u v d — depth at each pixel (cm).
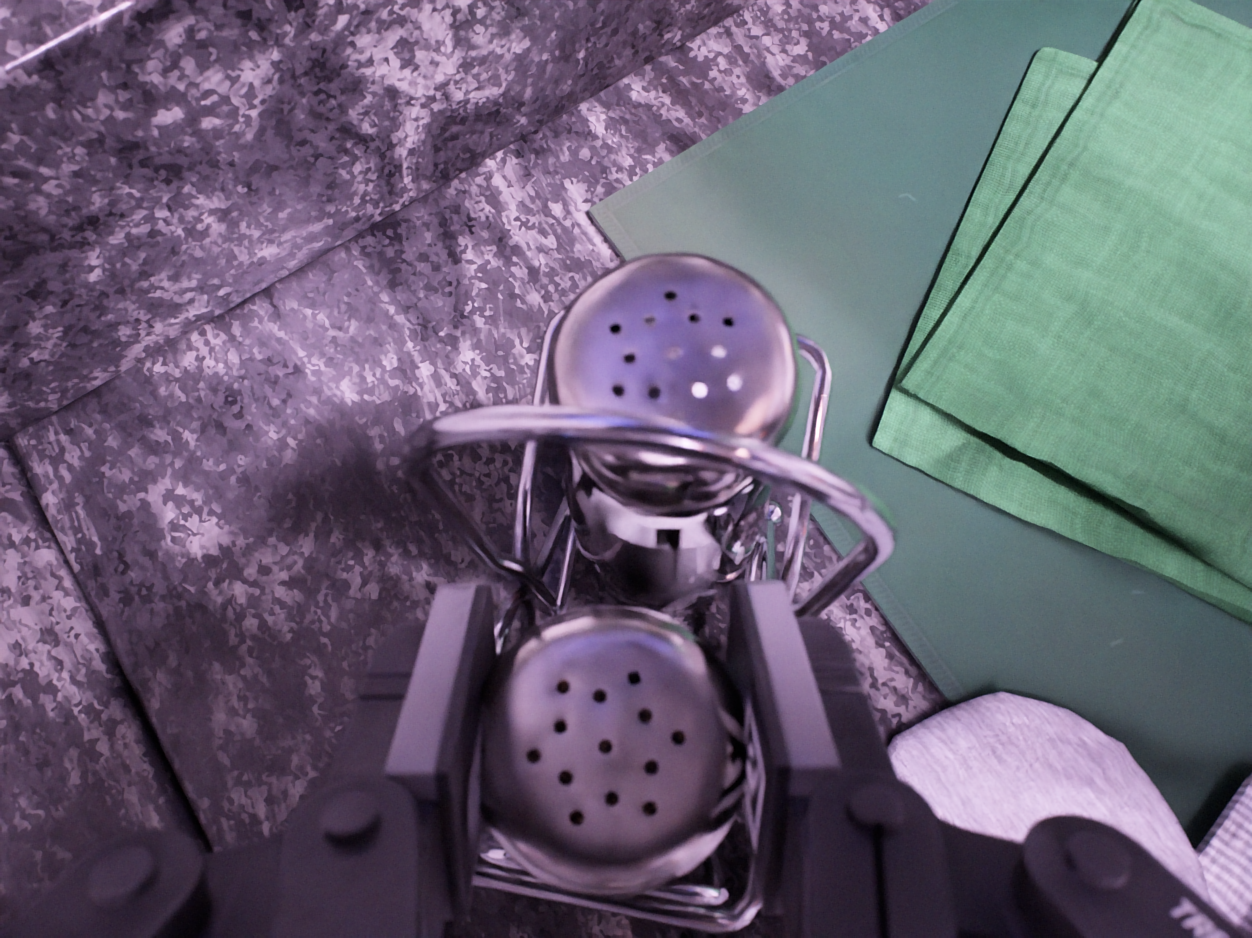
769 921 21.9
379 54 21.5
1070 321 24.8
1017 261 25.3
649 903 14.6
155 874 8.1
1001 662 23.0
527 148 27.5
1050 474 23.9
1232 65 26.7
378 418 25.5
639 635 11.4
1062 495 23.7
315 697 23.6
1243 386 24.2
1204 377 24.3
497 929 22.1
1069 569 23.5
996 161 26.4
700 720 11.1
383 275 26.6
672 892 16.3
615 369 12.2
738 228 26.3
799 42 28.1
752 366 12.1
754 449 8.2
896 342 25.3
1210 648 22.9
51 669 24.0
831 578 12.3
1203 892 20.3
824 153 26.8
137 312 24.1
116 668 24.2
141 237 22.1
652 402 12.0
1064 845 8.4
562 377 12.3
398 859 8.3
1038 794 21.5
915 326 25.4
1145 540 23.2
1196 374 24.3
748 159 26.9
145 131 19.6
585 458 12.3
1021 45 27.5
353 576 24.4
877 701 23.1
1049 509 23.5
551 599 19.8
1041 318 24.8
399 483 25.0
